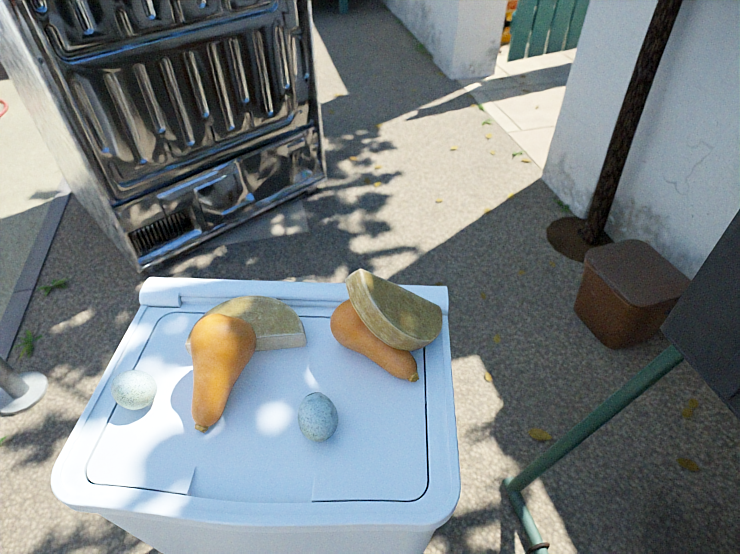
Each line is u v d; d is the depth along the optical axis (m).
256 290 0.611
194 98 1.277
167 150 1.313
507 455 1.043
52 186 1.850
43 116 1.279
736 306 0.456
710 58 1.099
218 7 1.198
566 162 1.662
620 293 1.119
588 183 1.564
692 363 0.520
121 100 1.161
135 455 0.473
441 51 2.595
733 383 0.466
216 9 1.197
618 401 0.774
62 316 1.363
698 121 1.159
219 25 1.224
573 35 2.571
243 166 1.507
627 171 1.422
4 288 1.445
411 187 1.807
